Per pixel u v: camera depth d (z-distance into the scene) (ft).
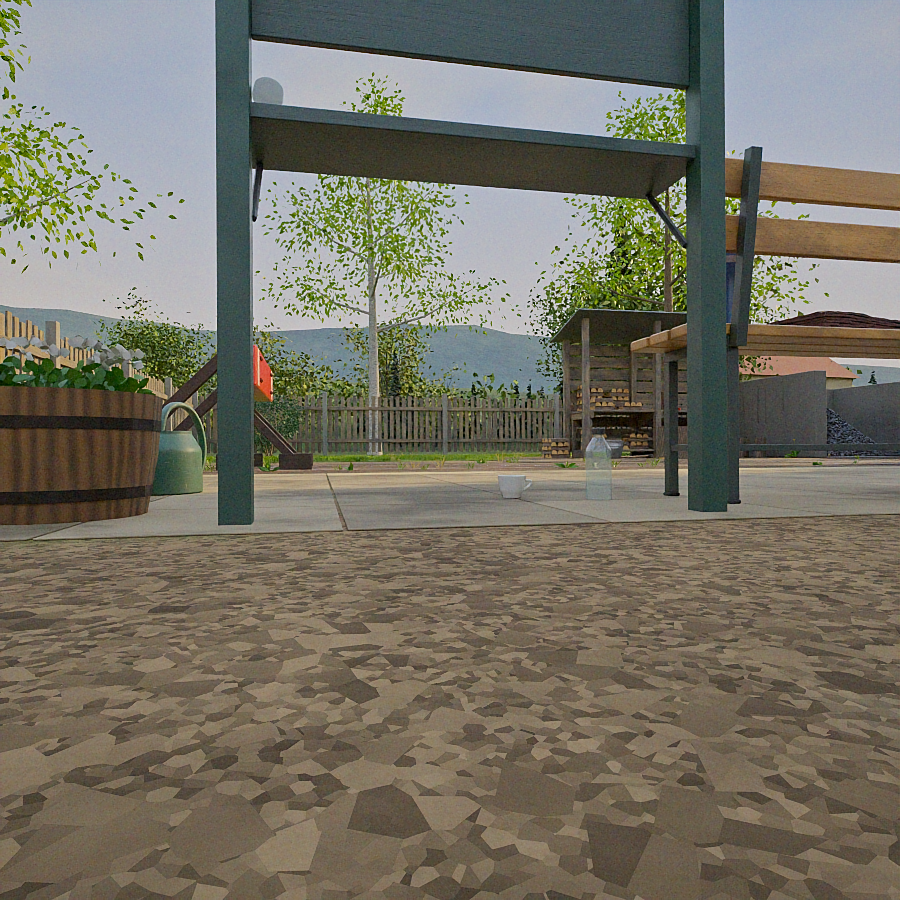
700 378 4.645
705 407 4.629
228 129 3.984
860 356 6.612
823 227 5.377
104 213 28.057
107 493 4.312
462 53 4.414
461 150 4.547
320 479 10.171
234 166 3.991
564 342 35.288
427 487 7.846
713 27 4.648
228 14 3.986
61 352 4.605
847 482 8.442
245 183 4.004
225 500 3.976
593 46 4.605
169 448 6.719
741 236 5.137
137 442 4.483
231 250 3.986
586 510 4.800
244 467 3.999
